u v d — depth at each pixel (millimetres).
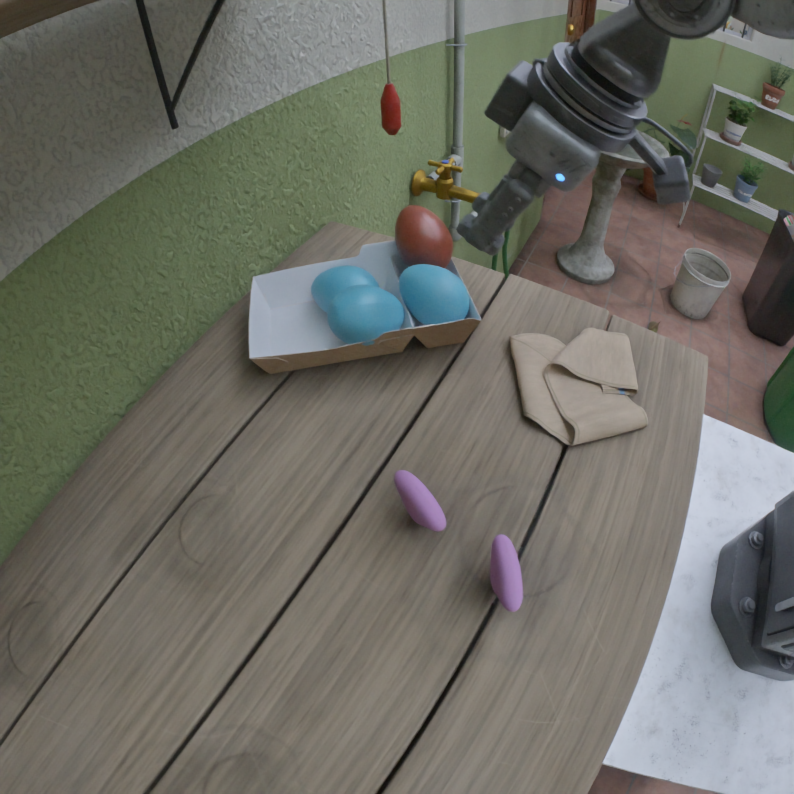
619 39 151
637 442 373
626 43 151
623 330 460
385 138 672
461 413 408
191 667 276
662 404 396
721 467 544
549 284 1799
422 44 629
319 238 595
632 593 291
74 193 297
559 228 2066
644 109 189
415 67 646
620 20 149
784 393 1168
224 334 491
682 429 376
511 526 338
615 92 175
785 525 379
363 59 532
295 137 502
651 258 1908
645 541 315
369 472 377
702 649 395
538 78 192
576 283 1799
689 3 114
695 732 334
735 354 1509
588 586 300
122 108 297
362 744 242
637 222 2113
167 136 352
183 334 485
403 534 341
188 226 427
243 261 525
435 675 271
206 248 463
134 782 214
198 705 258
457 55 704
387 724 251
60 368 351
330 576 323
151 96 315
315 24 427
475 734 241
